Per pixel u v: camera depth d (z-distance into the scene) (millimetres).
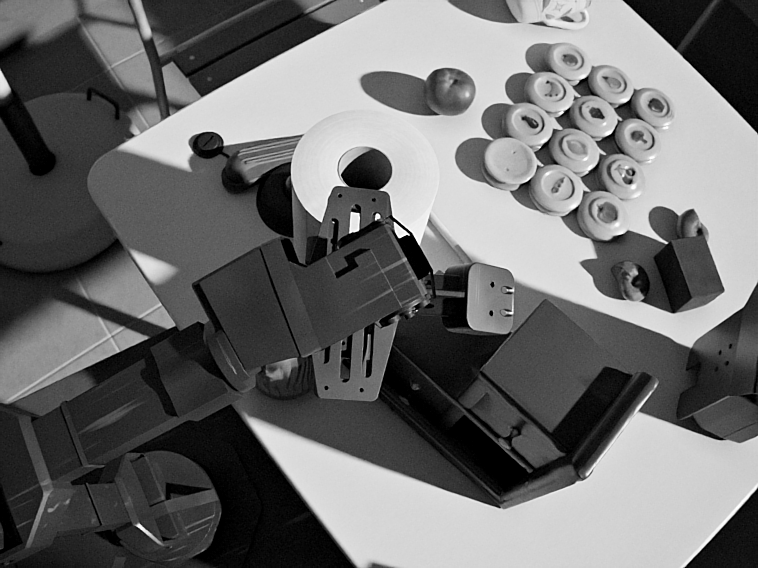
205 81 1250
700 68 1604
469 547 720
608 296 838
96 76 1766
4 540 402
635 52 987
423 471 745
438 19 971
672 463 770
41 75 1755
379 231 393
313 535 839
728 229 891
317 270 391
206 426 875
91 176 836
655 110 927
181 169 849
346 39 943
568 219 871
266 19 1314
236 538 820
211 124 876
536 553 723
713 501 757
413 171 609
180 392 400
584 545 729
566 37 982
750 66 1470
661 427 785
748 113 1551
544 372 573
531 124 895
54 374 1478
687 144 934
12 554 394
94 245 1541
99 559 753
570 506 744
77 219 1521
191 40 1300
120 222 817
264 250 391
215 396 396
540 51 967
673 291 828
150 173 844
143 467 715
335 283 391
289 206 812
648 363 812
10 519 418
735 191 914
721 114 962
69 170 1552
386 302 390
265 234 828
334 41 940
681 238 819
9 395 1450
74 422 411
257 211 837
